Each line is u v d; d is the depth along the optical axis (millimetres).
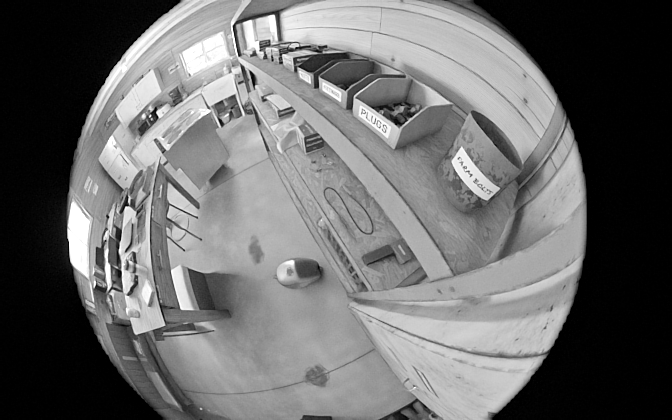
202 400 622
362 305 887
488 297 151
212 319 985
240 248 1578
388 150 240
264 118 953
